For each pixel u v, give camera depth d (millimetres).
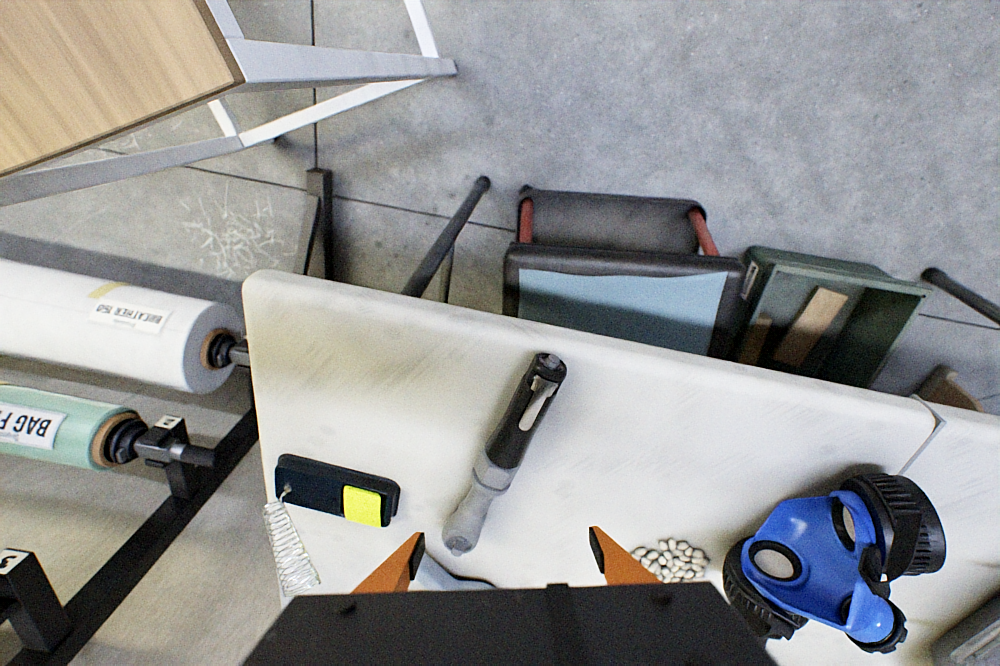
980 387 1192
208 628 760
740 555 474
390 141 1049
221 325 937
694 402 424
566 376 424
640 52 919
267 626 777
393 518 543
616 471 473
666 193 1043
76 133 344
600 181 1045
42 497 902
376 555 581
